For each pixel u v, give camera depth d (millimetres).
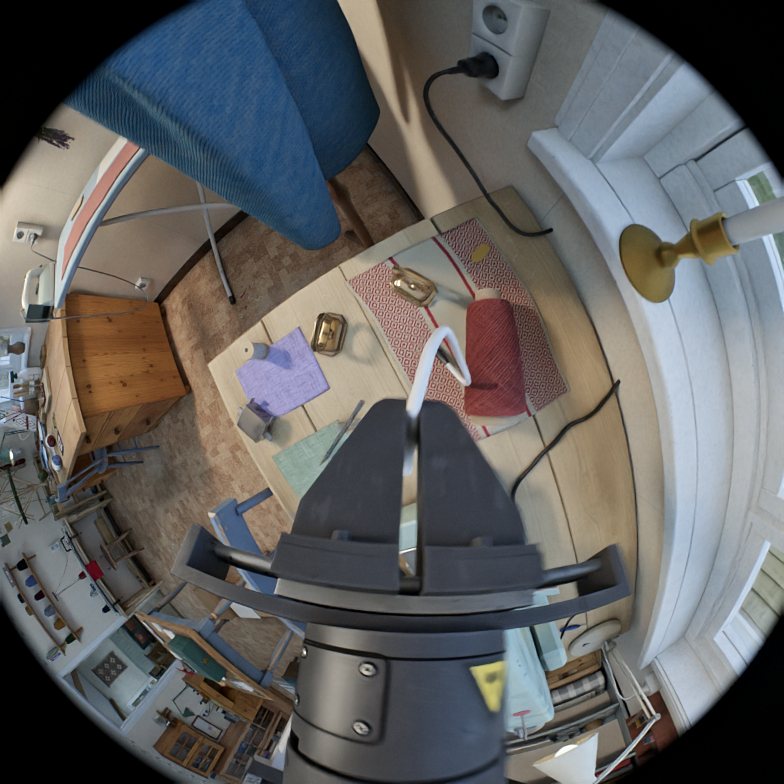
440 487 86
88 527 1428
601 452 353
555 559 390
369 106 226
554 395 351
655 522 302
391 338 371
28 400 598
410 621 52
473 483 88
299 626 362
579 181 165
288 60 84
